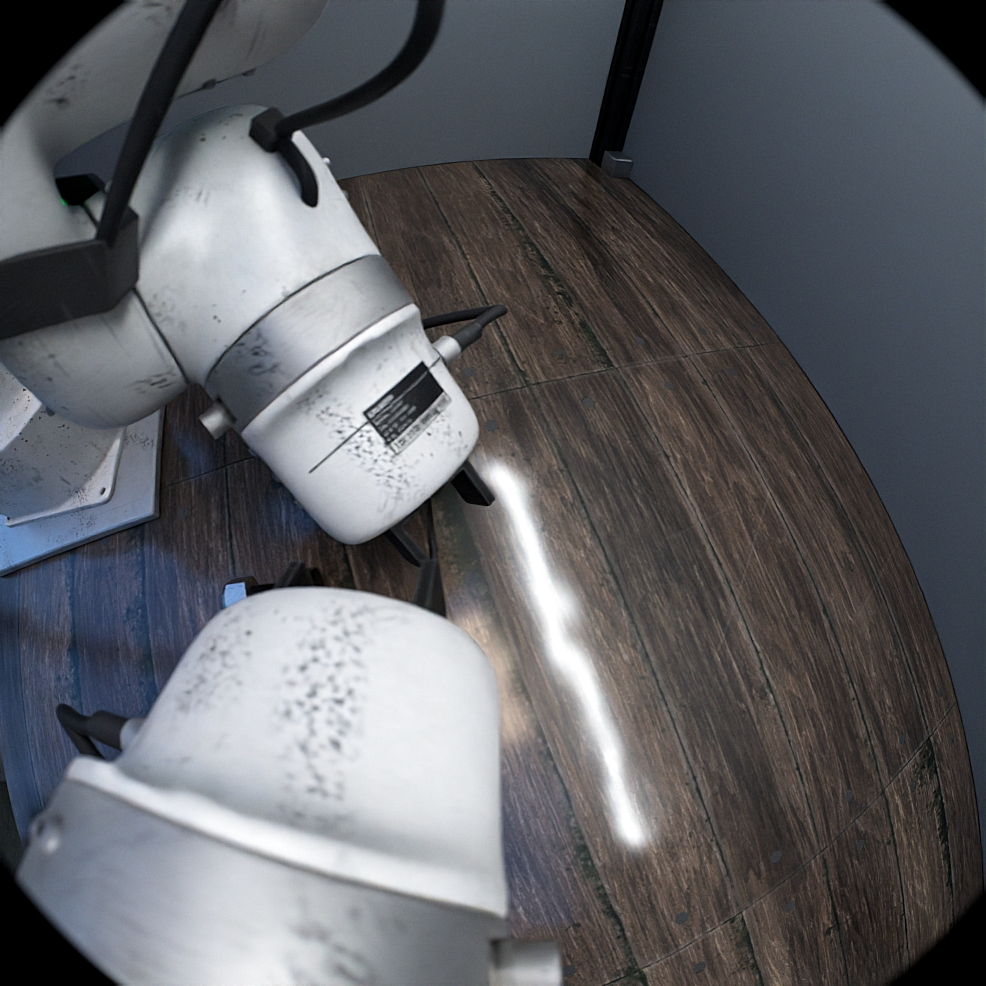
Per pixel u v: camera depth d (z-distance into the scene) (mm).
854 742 197
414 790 51
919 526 243
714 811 181
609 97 371
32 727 147
